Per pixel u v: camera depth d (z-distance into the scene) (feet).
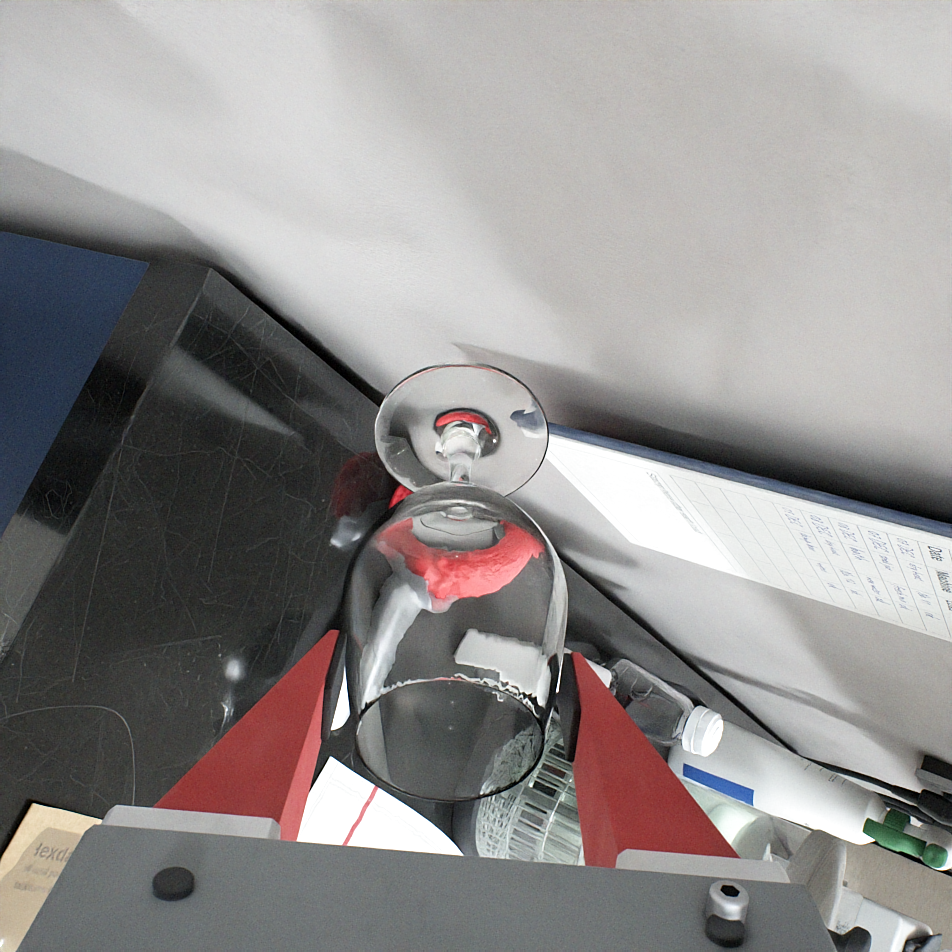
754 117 0.787
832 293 0.976
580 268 1.150
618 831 0.691
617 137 0.887
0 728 1.450
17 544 1.504
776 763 3.349
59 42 1.173
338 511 1.897
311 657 0.905
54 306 1.728
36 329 1.726
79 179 1.590
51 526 1.488
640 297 1.155
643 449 1.417
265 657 1.837
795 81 0.732
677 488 1.487
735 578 2.223
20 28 1.182
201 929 0.510
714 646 3.181
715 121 0.811
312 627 1.917
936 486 1.300
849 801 3.229
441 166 1.066
